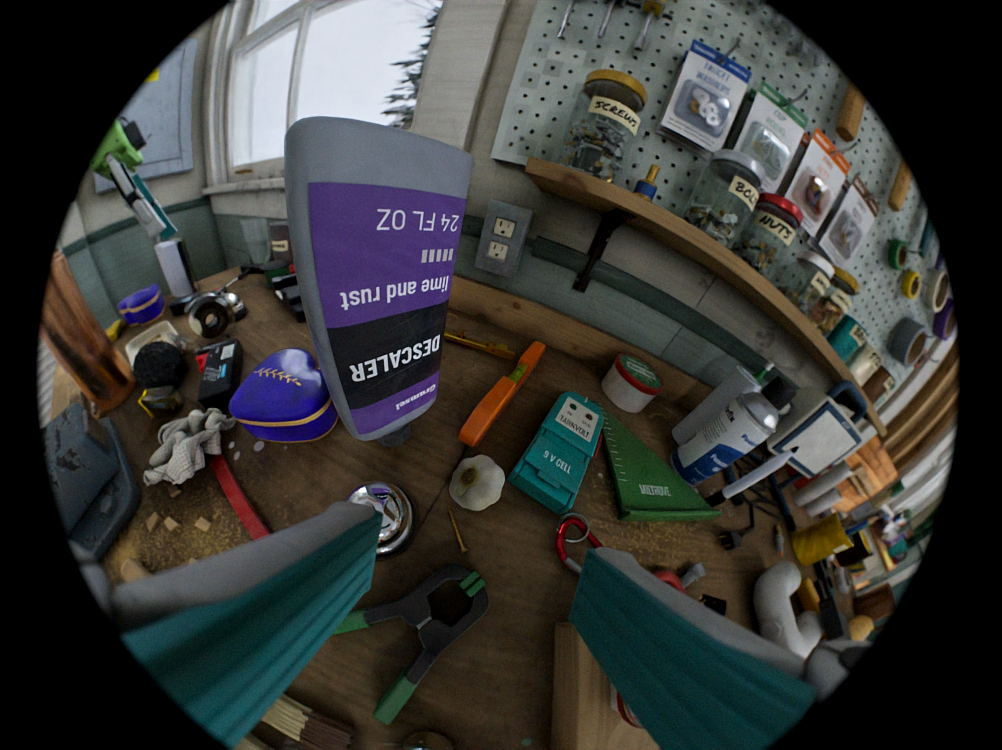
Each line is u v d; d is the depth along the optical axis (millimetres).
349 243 69
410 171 67
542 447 215
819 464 187
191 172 293
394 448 203
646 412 358
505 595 134
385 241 80
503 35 145
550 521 188
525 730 58
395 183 66
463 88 201
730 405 214
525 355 307
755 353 305
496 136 240
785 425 215
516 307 403
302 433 163
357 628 83
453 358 328
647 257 301
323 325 86
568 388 347
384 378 128
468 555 151
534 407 296
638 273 320
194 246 450
